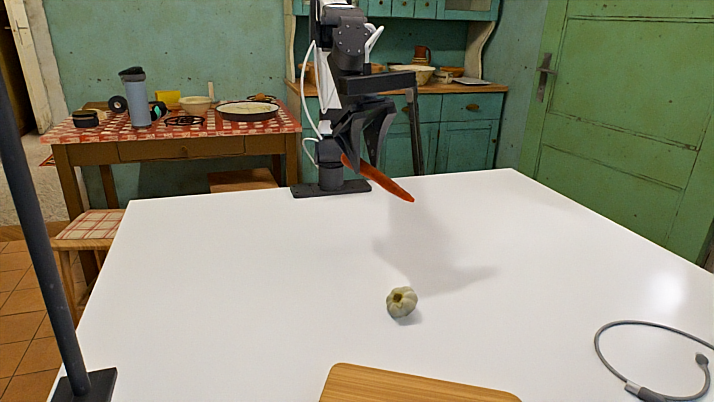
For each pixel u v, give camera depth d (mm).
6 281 2101
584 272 771
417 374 541
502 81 2615
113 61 2283
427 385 502
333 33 709
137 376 525
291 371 539
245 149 1983
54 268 425
